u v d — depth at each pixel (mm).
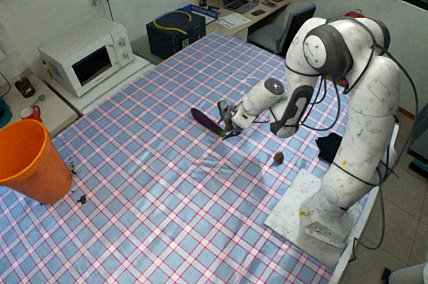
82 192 909
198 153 1033
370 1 2003
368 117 456
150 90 1251
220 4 2287
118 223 847
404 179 2027
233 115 858
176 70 1351
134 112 1159
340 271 768
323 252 790
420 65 2075
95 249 786
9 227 802
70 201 884
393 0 1866
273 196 930
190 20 1600
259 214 887
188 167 993
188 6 2135
